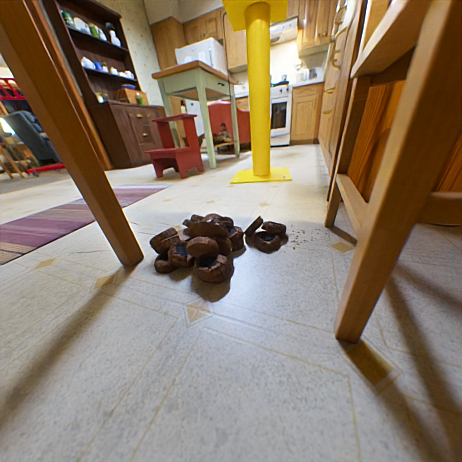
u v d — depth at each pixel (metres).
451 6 0.104
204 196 1.052
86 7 2.170
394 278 0.386
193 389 0.250
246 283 0.415
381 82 0.355
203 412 0.228
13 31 0.274
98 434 0.220
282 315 0.336
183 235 0.596
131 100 2.586
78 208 1.069
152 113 2.825
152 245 0.512
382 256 0.193
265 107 1.117
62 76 2.135
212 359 0.281
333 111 0.931
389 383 0.235
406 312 0.317
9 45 0.277
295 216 0.699
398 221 0.171
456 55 0.112
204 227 0.473
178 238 0.531
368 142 0.643
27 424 0.235
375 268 0.203
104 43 2.323
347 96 0.601
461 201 0.152
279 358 0.273
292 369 0.259
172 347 0.304
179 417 0.226
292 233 0.590
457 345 0.265
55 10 1.870
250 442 0.202
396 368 0.248
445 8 0.107
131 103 2.590
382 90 0.565
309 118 2.923
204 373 0.266
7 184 2.442
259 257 0.496
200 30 3.078
